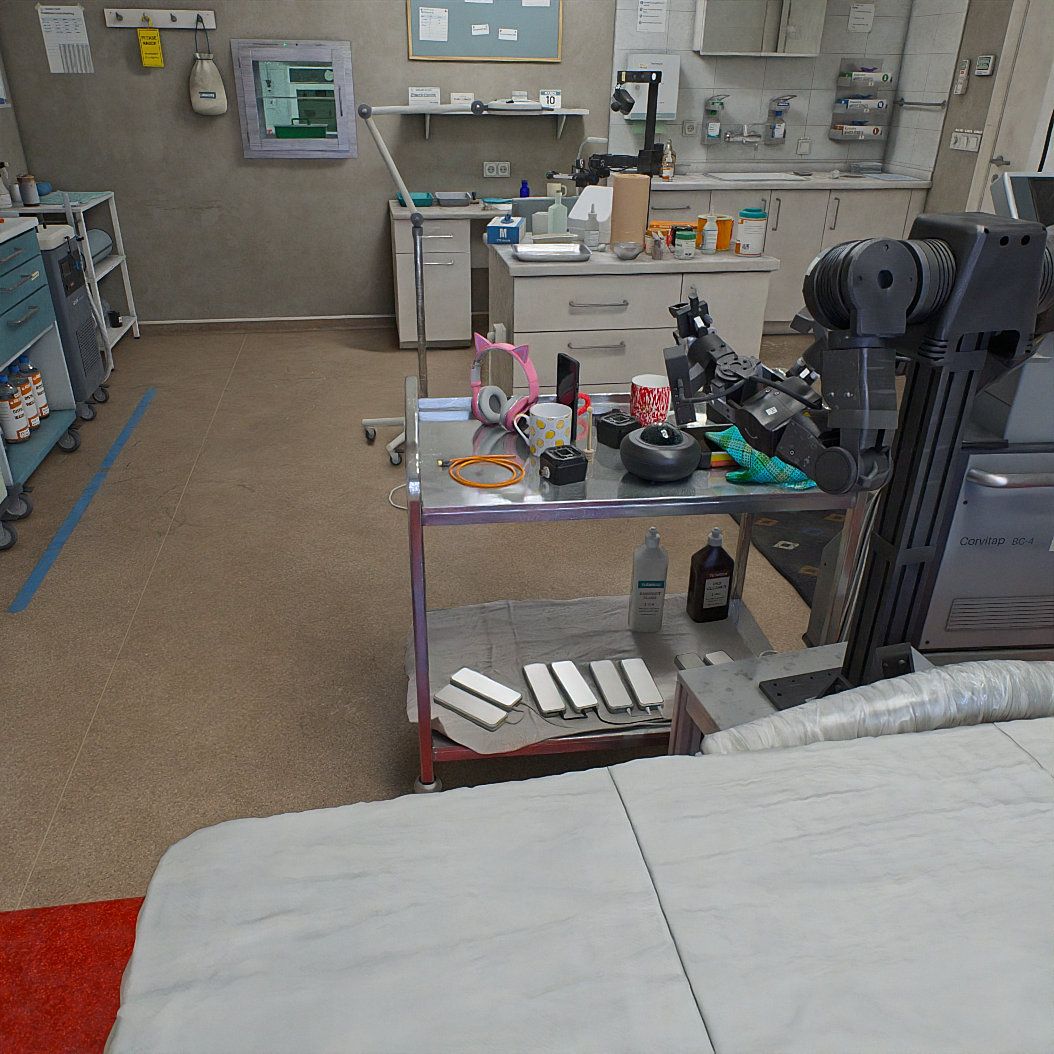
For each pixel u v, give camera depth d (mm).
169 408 4034
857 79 5008
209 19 4469
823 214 4948
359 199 4992
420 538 1507
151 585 2650
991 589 1728
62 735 2049
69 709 2133
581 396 1854
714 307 3247
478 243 5150
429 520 1494
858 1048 691
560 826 896
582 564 2794
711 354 1220
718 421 1839
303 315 5232
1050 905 813
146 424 3849
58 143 4620
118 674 2258
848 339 1026
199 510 3104
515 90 4870
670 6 4800
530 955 769
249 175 4841
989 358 1240
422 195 4960
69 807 1850
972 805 921
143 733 2059
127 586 2643
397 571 2741
